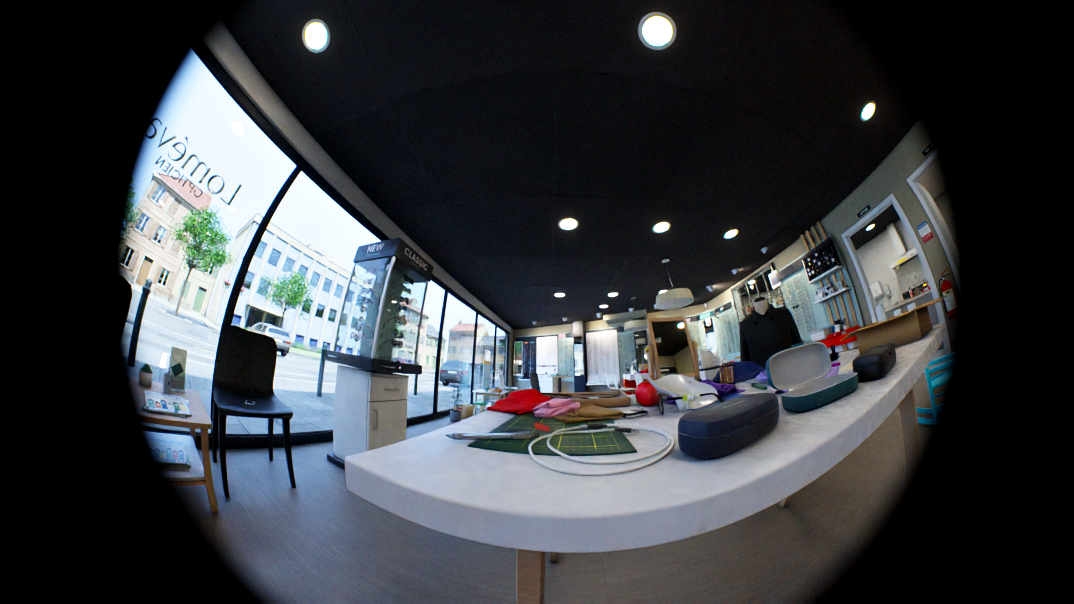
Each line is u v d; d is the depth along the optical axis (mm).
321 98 836
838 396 126
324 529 350
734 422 153
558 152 1633
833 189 1189
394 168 1647
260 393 638
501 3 600
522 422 406
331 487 654
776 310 982
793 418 155
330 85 781
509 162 1729
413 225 2479
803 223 1901
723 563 272
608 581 364
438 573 369
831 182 1128
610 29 723
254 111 507
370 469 131
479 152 1613
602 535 98
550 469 190
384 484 124
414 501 118
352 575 212
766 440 139
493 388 3868
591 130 1421
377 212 2086
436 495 121
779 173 1358
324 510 458
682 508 96
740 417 155
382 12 489
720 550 341
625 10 598
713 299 5123
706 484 110
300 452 824
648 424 335
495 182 1941
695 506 94
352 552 314
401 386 1449
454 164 1707
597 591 324
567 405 535
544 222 2525
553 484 156
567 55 906
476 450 237
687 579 272
